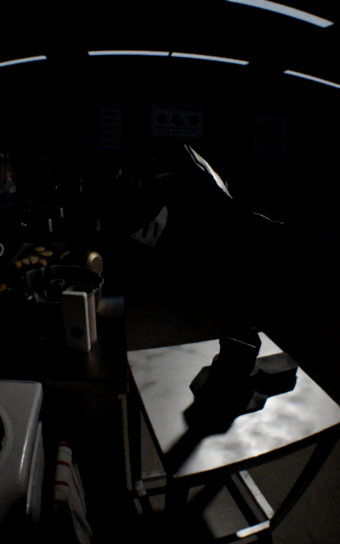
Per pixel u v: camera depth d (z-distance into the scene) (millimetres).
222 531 1047
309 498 1167
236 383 786
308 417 744
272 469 1394
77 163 5239
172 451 656
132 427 1083
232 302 3196
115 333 868
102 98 4915
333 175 5850
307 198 3395
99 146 5181
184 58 4258
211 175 477
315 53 3067
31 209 1987
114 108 4992
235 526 1070
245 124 5345
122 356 774
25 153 5047
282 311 2738
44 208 2398
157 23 2785
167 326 2732
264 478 1342
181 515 667
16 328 654
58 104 4844
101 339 837
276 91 5179
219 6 2205
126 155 5303
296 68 3989
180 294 3324
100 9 2299
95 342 822
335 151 5668
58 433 658
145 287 3448
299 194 3564
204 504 1211
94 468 795
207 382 864
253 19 2417
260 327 2758
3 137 4884
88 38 3206
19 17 2123
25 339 668
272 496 1224
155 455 1502
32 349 684
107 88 4865
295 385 870
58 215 2485
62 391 685
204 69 4888
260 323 2822
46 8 2059
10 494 372
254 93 5161
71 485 564
